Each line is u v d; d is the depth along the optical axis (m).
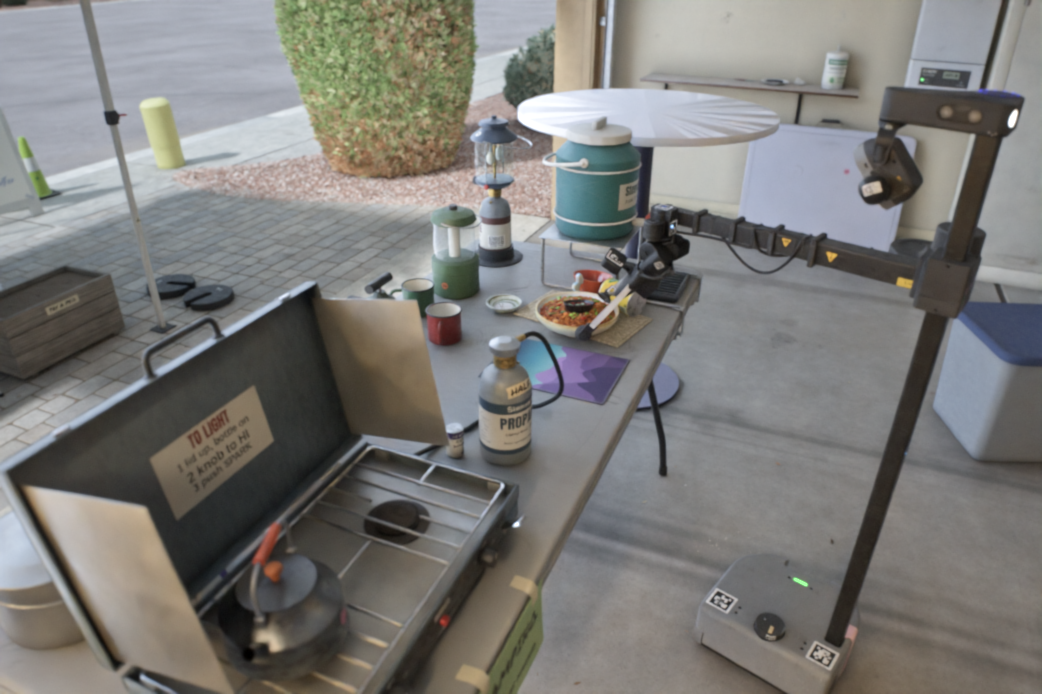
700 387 3.003
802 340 3.370
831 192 4.218
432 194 5.402
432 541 1.101
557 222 2.036
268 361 1.108
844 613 1.629
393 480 1.229
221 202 5.244
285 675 0.842
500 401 1.281
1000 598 1.996
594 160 1.876
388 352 1.155
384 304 1.114
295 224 4.811
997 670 1.787
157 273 4.077
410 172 5.782
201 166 6.152
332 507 1.126
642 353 1.736
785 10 4.011
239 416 1.058
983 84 3.781
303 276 4.034
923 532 2.238
